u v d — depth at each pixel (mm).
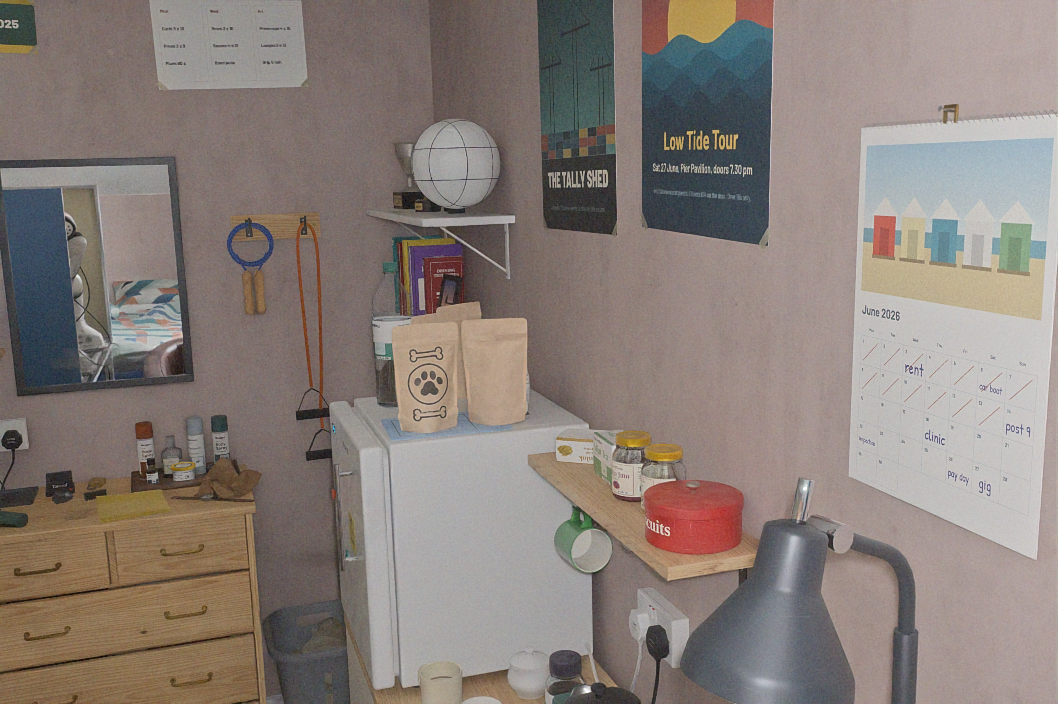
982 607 1098
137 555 2754
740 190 1498
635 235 1865
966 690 1133
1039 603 1022
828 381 1332
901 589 971
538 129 2319
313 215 3168
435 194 2518
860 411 1259
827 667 836
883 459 1224
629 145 1859
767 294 1455
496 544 2061
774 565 862
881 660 1274
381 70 3179
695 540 1475
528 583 2096
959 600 1131
